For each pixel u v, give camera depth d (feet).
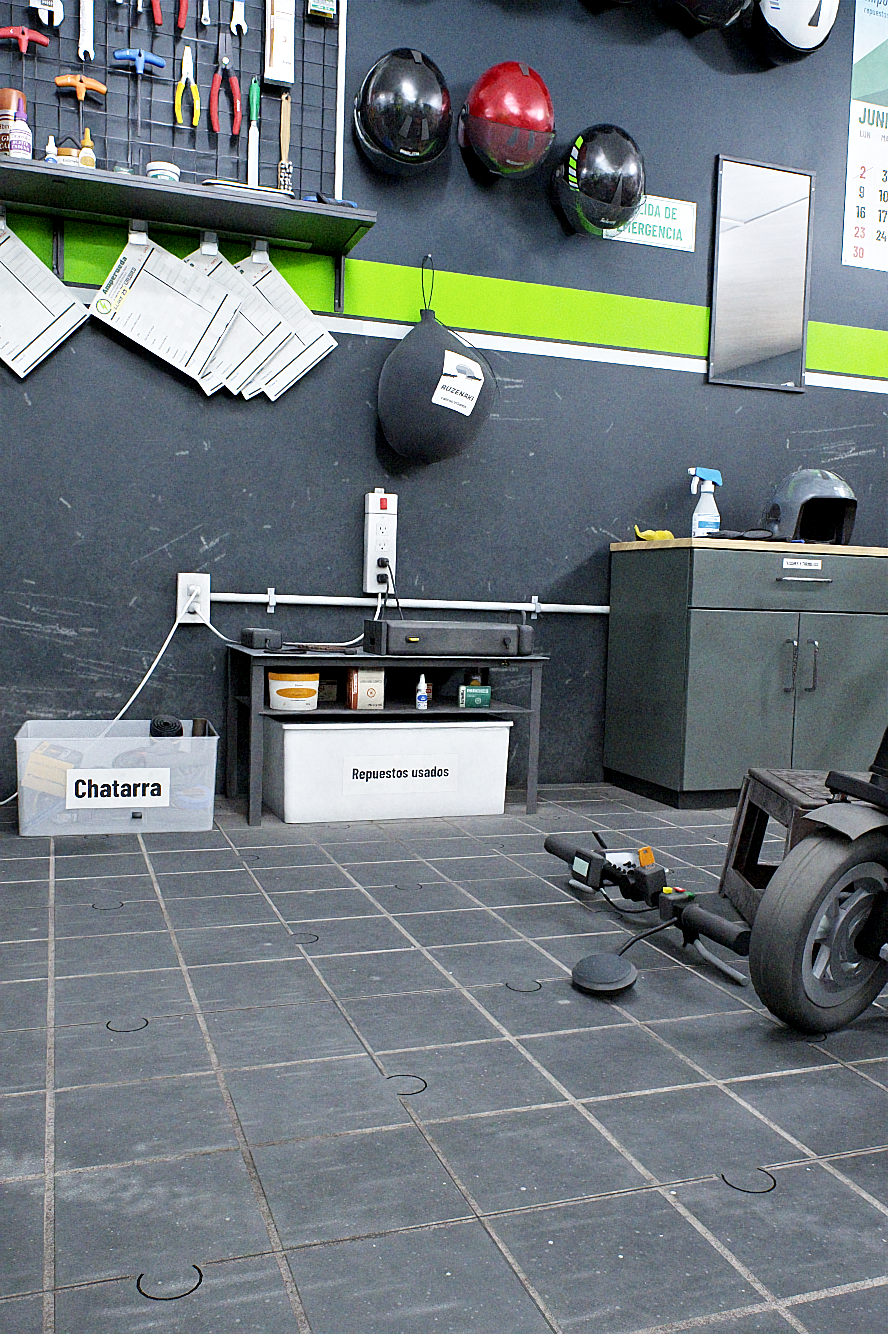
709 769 8.771
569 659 9.877
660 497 10.064
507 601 9.636
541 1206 3.041
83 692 8.511
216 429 8.701
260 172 8.671
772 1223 2.988
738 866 6.232
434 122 8.470
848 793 4.343
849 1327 2.567
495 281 9.384
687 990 4.757
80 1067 3.816
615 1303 2.628
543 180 9.464
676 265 9.948
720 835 7.944
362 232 8.306
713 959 5.031
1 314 8.015
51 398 8.281
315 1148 3.313
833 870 4.053
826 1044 4.219
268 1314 2.549
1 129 7.633
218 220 8.176
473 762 8.325
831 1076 3.933
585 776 10.017
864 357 10.698
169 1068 3.830
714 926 4.837
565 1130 3.473
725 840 7.782
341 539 9.101
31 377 8.224
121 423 8.460
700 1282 2.719
